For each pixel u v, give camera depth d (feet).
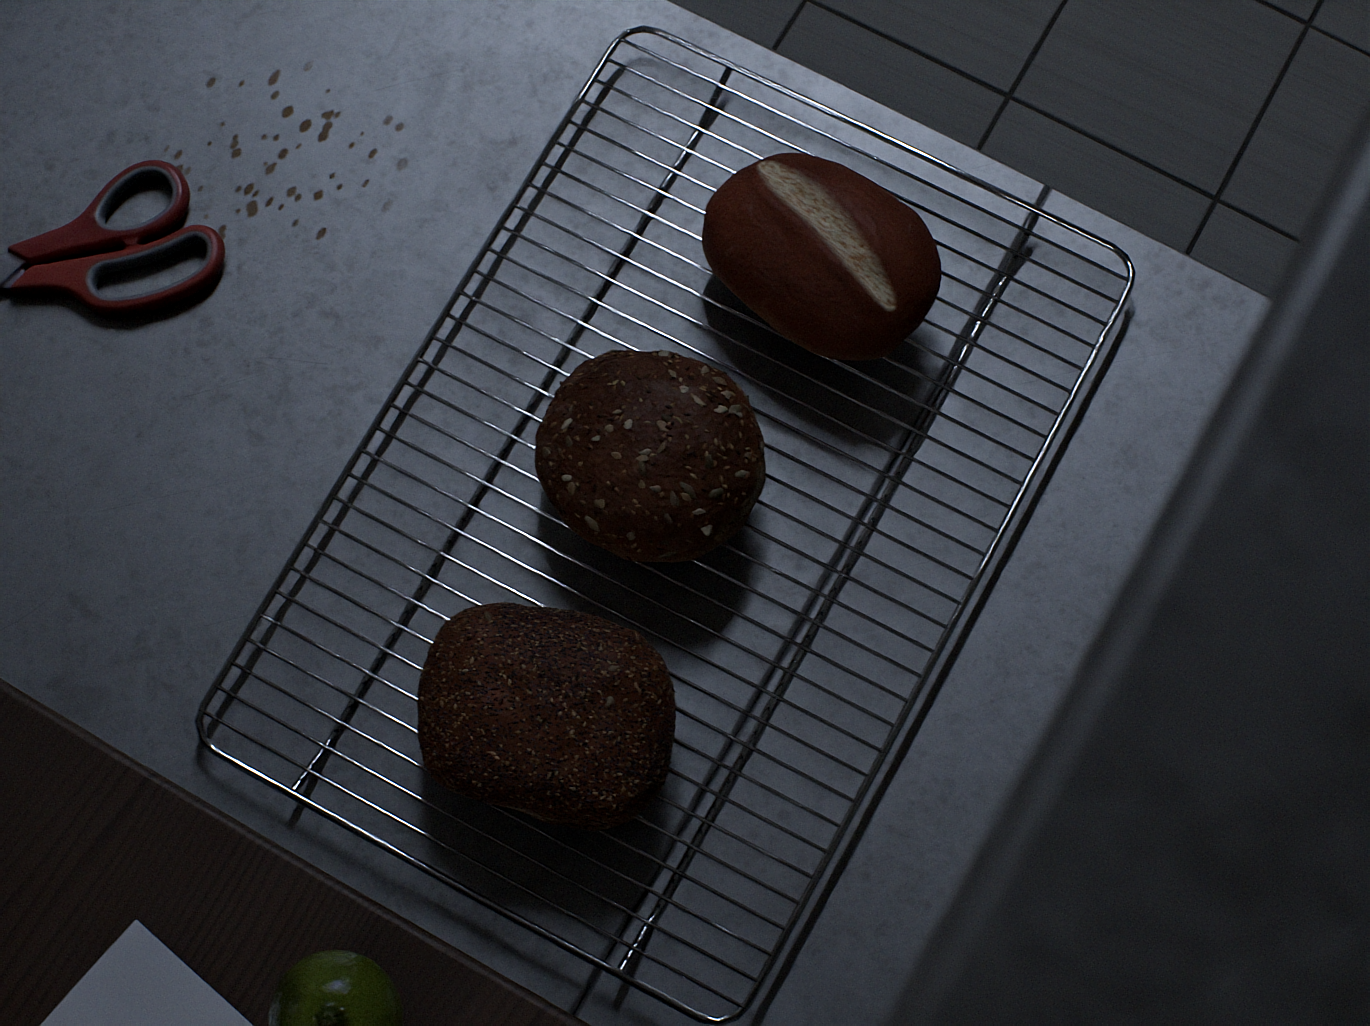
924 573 3.553
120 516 3.610
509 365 3.670
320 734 3.498
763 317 3.566
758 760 3.472
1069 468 3.598
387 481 3.617
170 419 3.657
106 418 3.660
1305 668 0.500
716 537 3.431
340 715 3.507
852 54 7.025
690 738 3.484
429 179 3.771
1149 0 7.063
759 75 3.749
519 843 3.442
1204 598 0.505
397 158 3.784
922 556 3.561
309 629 3.548
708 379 3.447
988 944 0.484
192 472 3.629
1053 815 0.491
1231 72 6.983
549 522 3.591
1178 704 0.498
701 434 3.387
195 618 3.557
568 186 3.761
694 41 3.836
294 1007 2.922
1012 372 3.647
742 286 3.532
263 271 3.729
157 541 3.596
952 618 3.470
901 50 7.026
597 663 3.299
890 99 6.976
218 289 3.722
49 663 3.541
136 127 3.815
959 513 3.520
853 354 3.513
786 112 3.793
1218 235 6.819
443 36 3.850
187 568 3.582
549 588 3.559
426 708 3.326
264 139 3.801
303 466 3.628
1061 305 3.680
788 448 3.618
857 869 3.419
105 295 3.724
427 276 3.719
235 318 3.706
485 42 3.845
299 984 2.937
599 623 3.357
